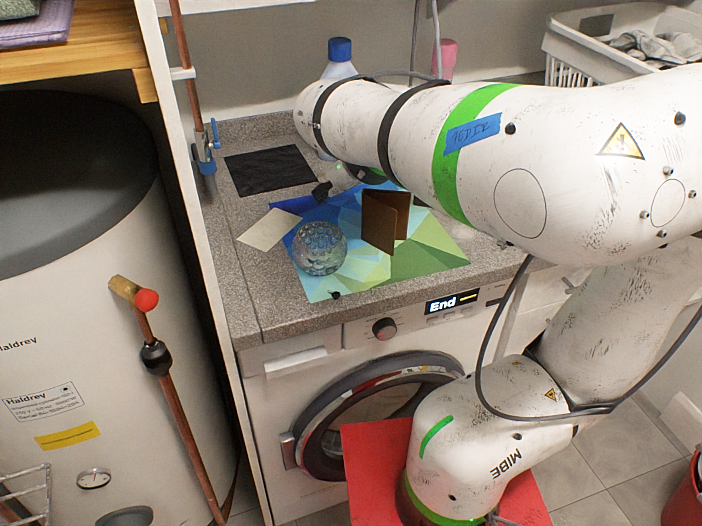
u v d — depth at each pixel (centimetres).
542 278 109.6
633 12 137.2
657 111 32.6
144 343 91.7
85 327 83.8
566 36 122.2
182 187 65.5
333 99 63.2
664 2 141.8
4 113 92.1
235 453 158.3
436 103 44.7
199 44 114.2
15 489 109.9
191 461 125.2
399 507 77.0
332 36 123.1
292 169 121.1
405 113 48.5
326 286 92.5
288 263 97.2
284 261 97.6
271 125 130.6
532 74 148.1
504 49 141.4
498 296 110.8
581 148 31.7
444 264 96.9
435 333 112.6
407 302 93.4
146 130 94.5
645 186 31.0
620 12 135.7
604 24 147.3
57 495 108.1
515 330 119.3
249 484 157.6
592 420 67.6
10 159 80.6
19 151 82.3
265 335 86.1
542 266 100.7
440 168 42.3
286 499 138.1
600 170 31.1
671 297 52.3
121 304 87.5
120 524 115.3
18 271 71.7
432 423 61.9
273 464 124.3
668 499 154.6
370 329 102.8
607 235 32.1
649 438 169.2
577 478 159.3
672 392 169.5
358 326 100.9
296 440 114.7
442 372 115.0
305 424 111.9
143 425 105.3
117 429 100.8
